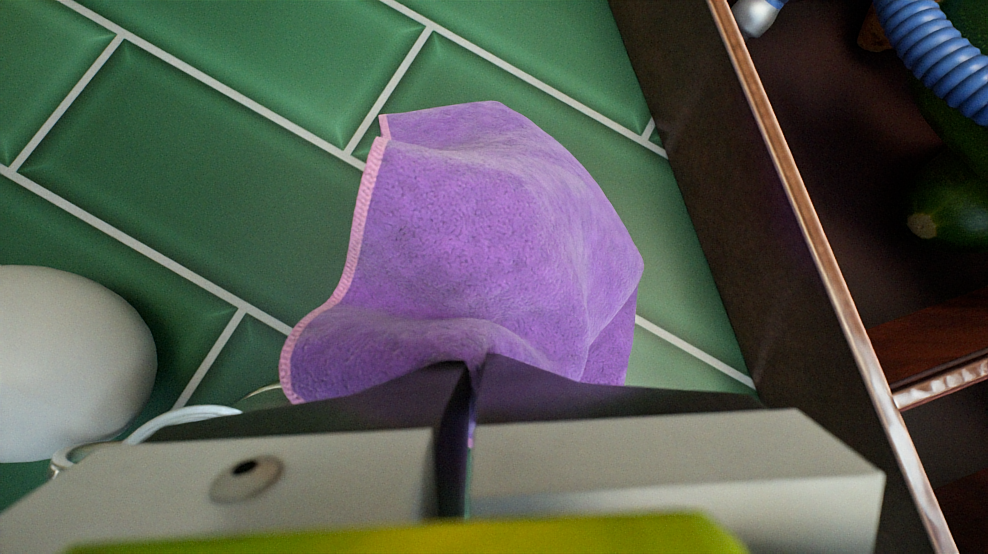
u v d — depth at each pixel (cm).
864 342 13.9
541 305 12.7
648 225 20.6
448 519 5.6
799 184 14.6
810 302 15.0
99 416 13.9
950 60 13.4
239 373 18.3
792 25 22.4
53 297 13.9
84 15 20.2
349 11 21.2
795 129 21.5
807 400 16.6
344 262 19.4
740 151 16.2
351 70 20.8
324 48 20.8
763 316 17.7
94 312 14.5
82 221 18.8
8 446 12.8
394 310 12.5
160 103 19.9
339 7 21.2
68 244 18.6
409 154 11.4
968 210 17.0
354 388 9.4
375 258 12.0
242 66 20.4
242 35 20.6
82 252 18.6
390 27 21.2
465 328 10.0
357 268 12.4
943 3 14.9
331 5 21.2
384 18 21.3
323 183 19.8
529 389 6.5
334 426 5.3
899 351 16.6
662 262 20.4
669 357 19.7
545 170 14.5
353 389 9.4
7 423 12.5
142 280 18.6
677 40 17.8
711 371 19.8
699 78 17.2
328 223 19.6
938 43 13.7
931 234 18.3
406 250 11.6
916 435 19.6
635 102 21.6
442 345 9.2
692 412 5.2
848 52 22.4
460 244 11.4
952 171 17.7
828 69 22.1
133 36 20.3
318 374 9.6
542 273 12.2
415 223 11.3
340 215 19.7
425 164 11.4
